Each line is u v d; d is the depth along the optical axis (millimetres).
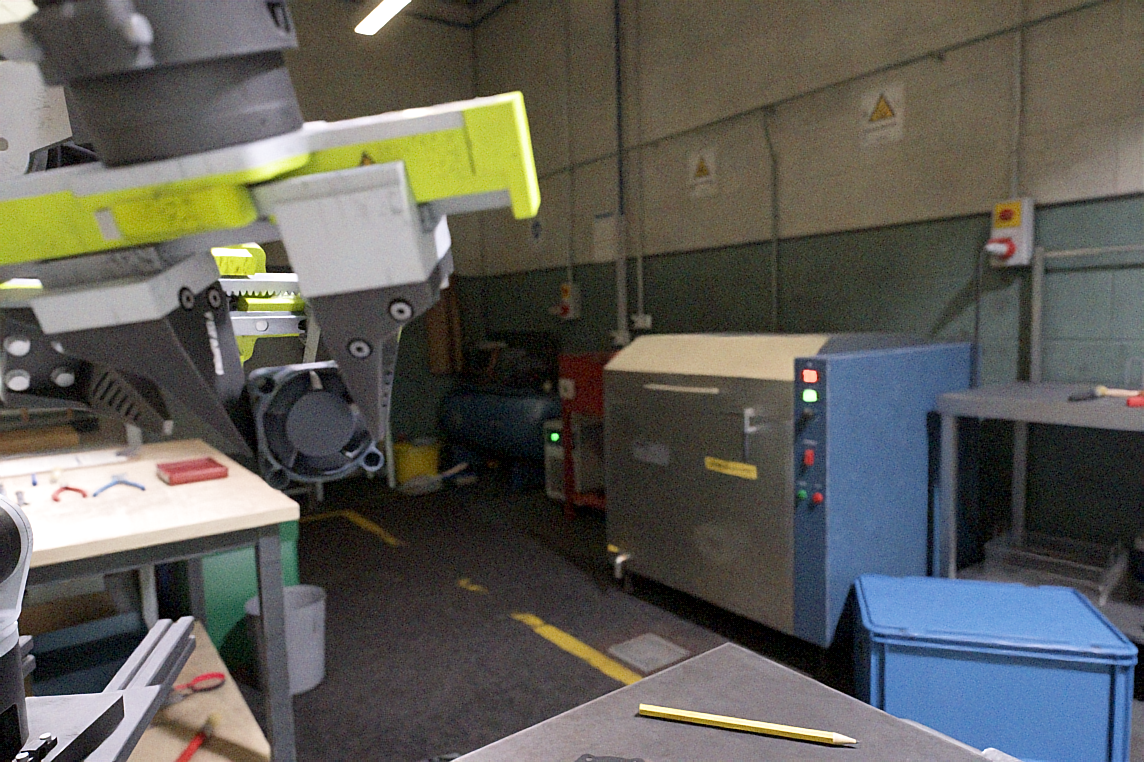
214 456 1923
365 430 264
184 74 182
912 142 2992
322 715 2117
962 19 2796
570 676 2301
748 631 2586
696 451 2550
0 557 402
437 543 3722
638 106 4300
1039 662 1759
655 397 2700
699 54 3884
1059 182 2578
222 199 190
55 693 1680
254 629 2218
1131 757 1807
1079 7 2414
